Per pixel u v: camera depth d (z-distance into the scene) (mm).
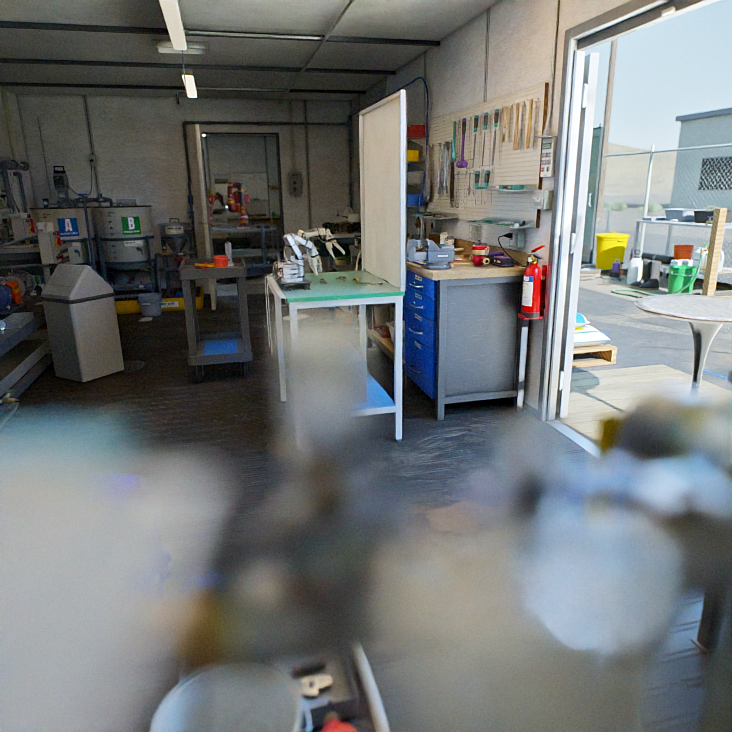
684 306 3000
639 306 3018
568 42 2931
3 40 4338
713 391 3976
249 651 241
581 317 4621
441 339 3409
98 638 102
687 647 1786
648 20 2456
